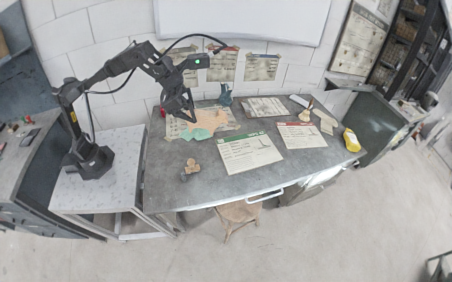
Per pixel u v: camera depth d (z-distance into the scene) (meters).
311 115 1.035
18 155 0.368
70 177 0.501
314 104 1.155
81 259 0.711
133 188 0.538
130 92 0.839
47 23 0.349
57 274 0.528
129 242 0.935
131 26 0.585
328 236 1.106
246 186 0.619
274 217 1.235
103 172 0.550
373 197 1.380
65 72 0.572
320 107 1.135
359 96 1.487
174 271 0.855
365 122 1.466
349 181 1.536
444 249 0.690
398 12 0.744
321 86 1.273
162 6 0.564
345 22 0.829
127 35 0.609
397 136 1.219
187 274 0.855
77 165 0.515
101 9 0.460
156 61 0.284
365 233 1.092
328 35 0.909
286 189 1.119
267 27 0.788
